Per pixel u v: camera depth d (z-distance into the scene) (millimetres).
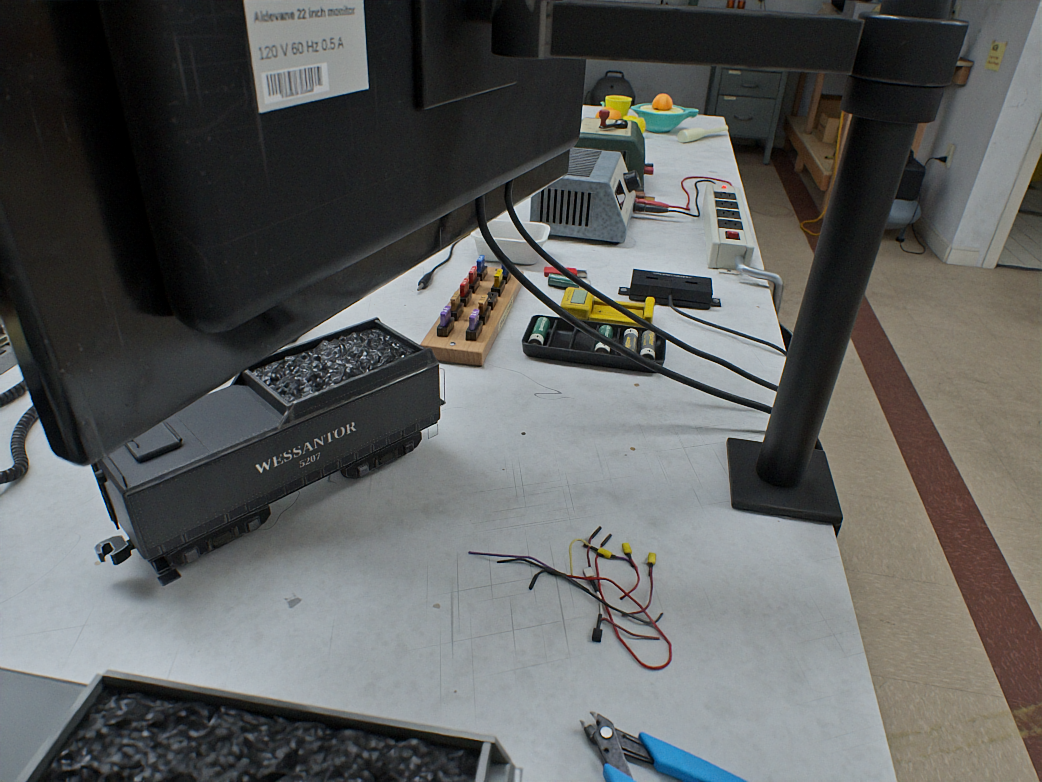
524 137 484
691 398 615
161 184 248
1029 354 2709
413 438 519
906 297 3132
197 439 403
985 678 1439
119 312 266
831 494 499
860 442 2151
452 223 485
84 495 476
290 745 235
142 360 282
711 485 514
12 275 228
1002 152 3232
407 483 502
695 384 559
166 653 373
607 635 397
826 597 427
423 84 350
